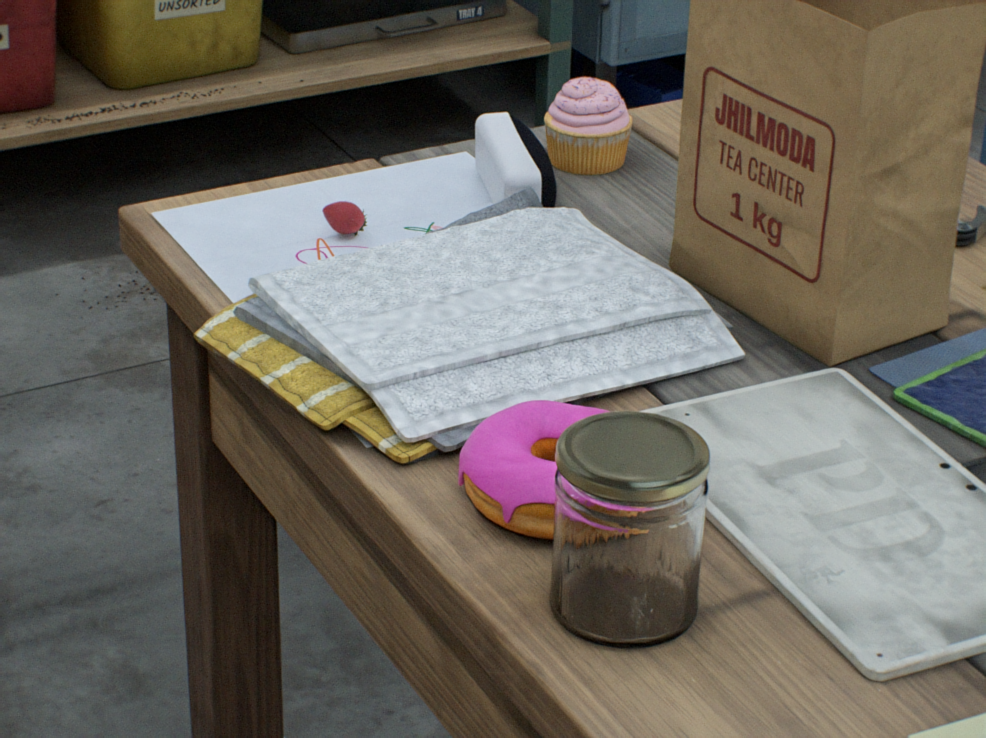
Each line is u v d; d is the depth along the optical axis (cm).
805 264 129.1
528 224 138.3
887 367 129.6
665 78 384.0
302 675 233.6
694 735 99.5
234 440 145.3
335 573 133.5
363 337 124.9
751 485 117.0
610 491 100.6
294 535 138.7
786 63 125.7
